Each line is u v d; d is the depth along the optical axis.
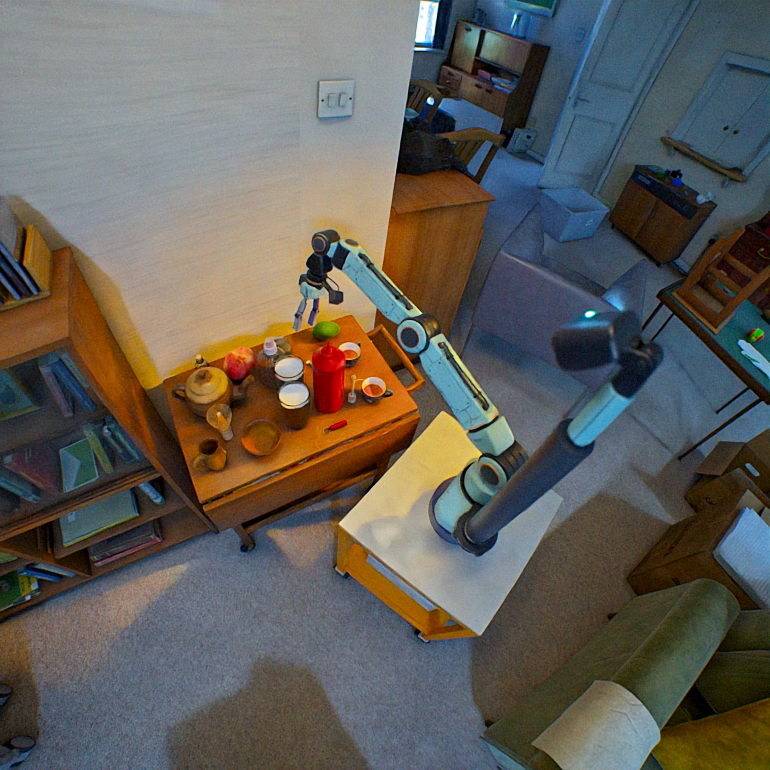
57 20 0.462
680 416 2.156
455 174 1.439
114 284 0.823
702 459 1.983
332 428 1.022
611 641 1.103
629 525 1.701
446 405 1.984
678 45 2.602
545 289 1.572
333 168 0.911
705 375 2.426
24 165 0.553
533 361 2.239
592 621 1.425
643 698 0.772
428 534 0.926
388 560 0.879
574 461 0.433
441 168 1.424
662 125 2.916
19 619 1.160
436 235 1.404
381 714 1.172
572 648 1.356
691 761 0.760
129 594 1.281
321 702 1.175
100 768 0.978
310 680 1.216
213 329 1.113
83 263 0.738
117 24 0.490
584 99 2.957
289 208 0.941
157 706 1.084
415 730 1.148
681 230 2.818
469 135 1.654
